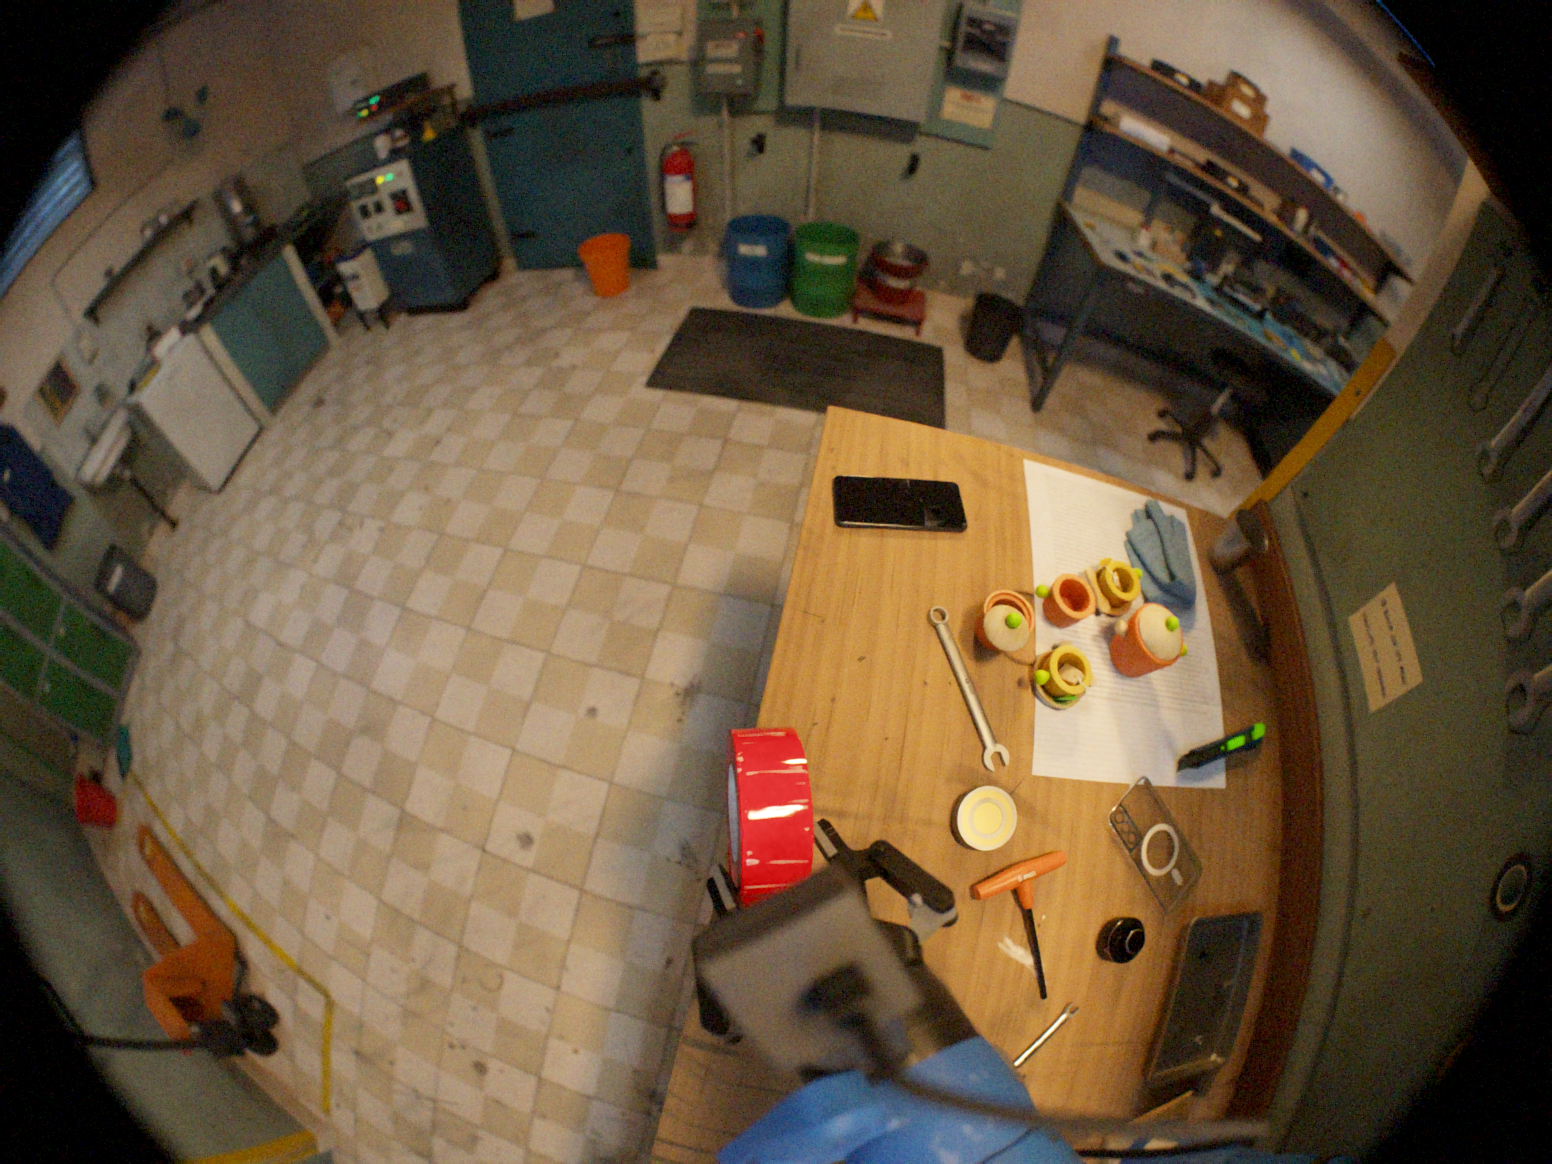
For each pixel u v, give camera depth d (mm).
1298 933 282
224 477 1722
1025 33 1027
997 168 1624
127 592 1184
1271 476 560
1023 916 384
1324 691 402
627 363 2061
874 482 607
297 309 1883
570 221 2238
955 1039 133
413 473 1764
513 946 1026
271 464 1821
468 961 984
